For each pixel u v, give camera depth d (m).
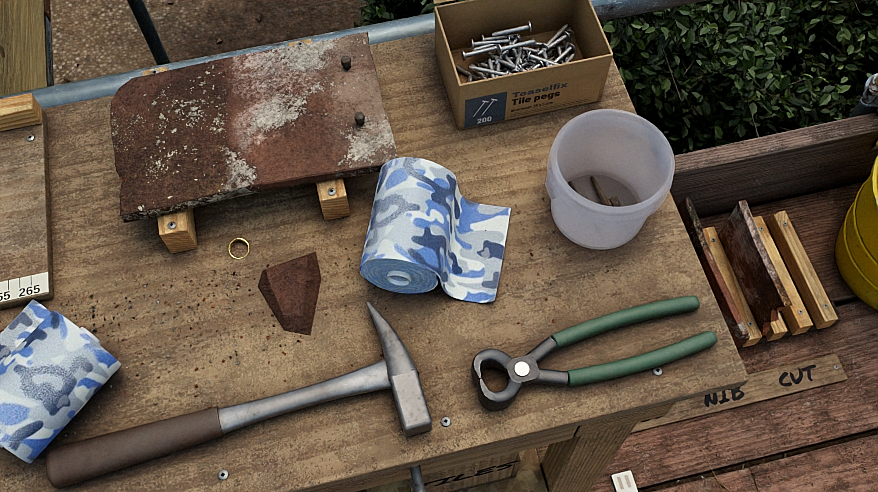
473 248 0.795
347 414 0.726
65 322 0.693
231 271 0.789
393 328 0.761
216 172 0.773
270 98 0.809
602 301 0.771
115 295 0.779
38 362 0.677
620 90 0.878
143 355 0.753
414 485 0.771
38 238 0.794
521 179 0.831
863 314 1.568
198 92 0.814
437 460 0.786
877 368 1.521
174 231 0.766
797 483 1.431
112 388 0.739
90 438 0.702
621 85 0.881
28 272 0.778
